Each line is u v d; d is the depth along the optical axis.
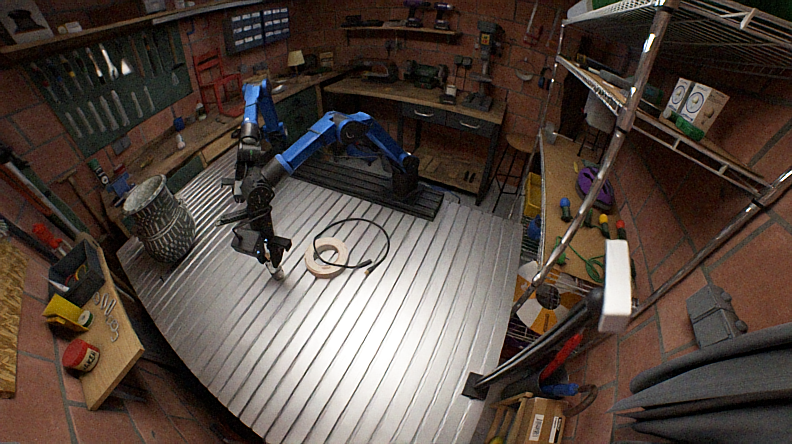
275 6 1.650
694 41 0.266
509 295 0.669
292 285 0.686
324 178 0.976
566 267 0.647
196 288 0.640
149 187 0.619
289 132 1.905
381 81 2.042
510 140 1.732
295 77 1.881
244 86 0.693
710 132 0.330
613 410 0.306
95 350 0.338
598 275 0.609
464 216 0.897
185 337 0.519
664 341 0.363
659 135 0.584
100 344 0.367
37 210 0.537
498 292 0.678
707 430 0.134
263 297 0.650
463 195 2.231
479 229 0.853
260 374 0.489
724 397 0.126
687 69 0.402
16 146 0.430
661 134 0.570
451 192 2.229
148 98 1.052
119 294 0.979
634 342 0.484
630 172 0.810
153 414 0.438
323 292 0.690
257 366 0.503
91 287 0.459
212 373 0.462
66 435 0.166
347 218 0.889
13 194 0.415
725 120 0.280
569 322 0.214
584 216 0.464
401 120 1.941
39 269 0.381
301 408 0.443
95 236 0.929
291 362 0.526
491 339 0.586
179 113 1.359
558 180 0.968
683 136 0.267
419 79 2.013
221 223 0.837
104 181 0.866
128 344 0.397
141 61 0.889
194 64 1.232
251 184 0.500
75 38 0.460
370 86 1.985
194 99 1.435
